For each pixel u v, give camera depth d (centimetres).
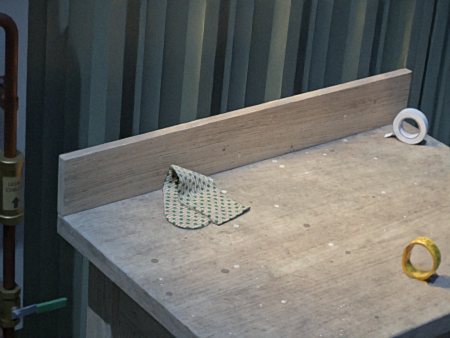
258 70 241.7
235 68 237.9
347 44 252.9
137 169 212.7
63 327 239.6
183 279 194.7
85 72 217.6
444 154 237.8
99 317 215.8
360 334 186.1
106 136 223.0
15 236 211.9
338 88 234.4
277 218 212.7
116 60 217.3
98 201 210.5
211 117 219.8
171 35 225.5
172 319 187.5
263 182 222.8
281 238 207.3
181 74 230.8
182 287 192.8
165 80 229.0
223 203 214.5
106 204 211.9
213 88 236.7
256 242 205.6
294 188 221.9
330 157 232.9
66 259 232.9
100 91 219.3
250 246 204.4
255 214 213.2
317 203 218.1
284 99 228.4
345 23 250.5
